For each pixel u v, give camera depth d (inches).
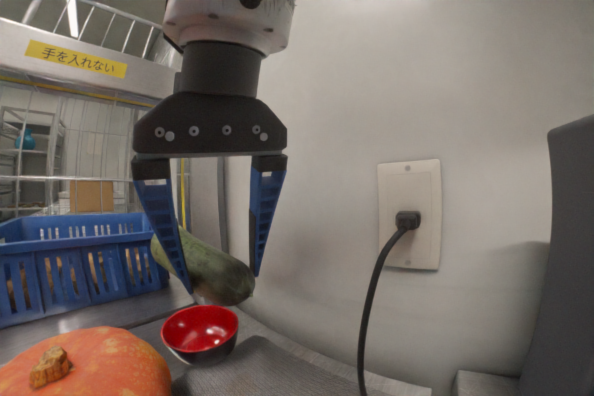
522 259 4.55
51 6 26.20
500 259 5.11
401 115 8.19
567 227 2.27
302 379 5.99
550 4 3.85
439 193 6.81
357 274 8.64
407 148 7.95
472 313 5.25
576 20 3.28
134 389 2.49
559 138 2.65
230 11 3.04
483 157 6.07
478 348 4.60
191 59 3.72
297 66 11.94
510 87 5.40
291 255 11.06
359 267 8.63
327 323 9.18
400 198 7.69
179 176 13.35
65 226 11.51
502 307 4.56
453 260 6.27
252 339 8.82
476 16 6.04
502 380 3.24
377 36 8.98
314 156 10.67
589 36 3.06
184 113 3.98
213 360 5.83
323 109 10.57
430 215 6.90
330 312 9.18
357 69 9.56
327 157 10.21
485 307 4.99
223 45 3.72
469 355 4.72
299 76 11.77
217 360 5.99
